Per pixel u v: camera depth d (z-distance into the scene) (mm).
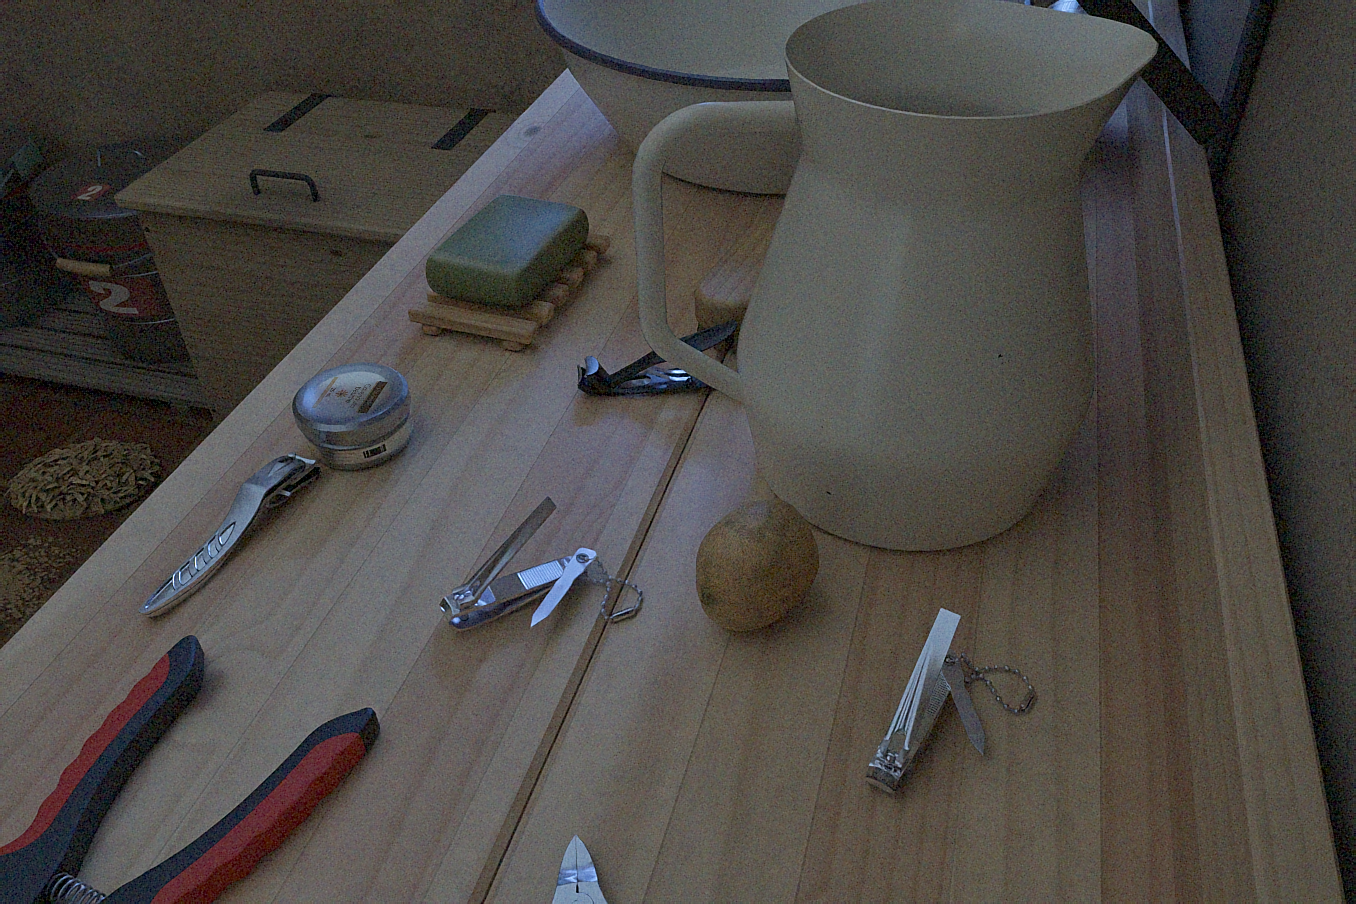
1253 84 536
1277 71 493
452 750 384
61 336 1997
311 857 353
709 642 418
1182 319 466
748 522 399
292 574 452
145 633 429
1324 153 404
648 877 345
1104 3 541
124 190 1497
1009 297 383
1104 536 457
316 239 1462
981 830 354
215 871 338
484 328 569
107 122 2034
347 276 1487
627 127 690
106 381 1884
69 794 359
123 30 1891
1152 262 567
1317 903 261
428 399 543
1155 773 369
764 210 688
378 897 342
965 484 414
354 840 358
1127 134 760
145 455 1744
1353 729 296
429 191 1472
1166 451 455
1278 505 390
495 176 734
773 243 432
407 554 459
